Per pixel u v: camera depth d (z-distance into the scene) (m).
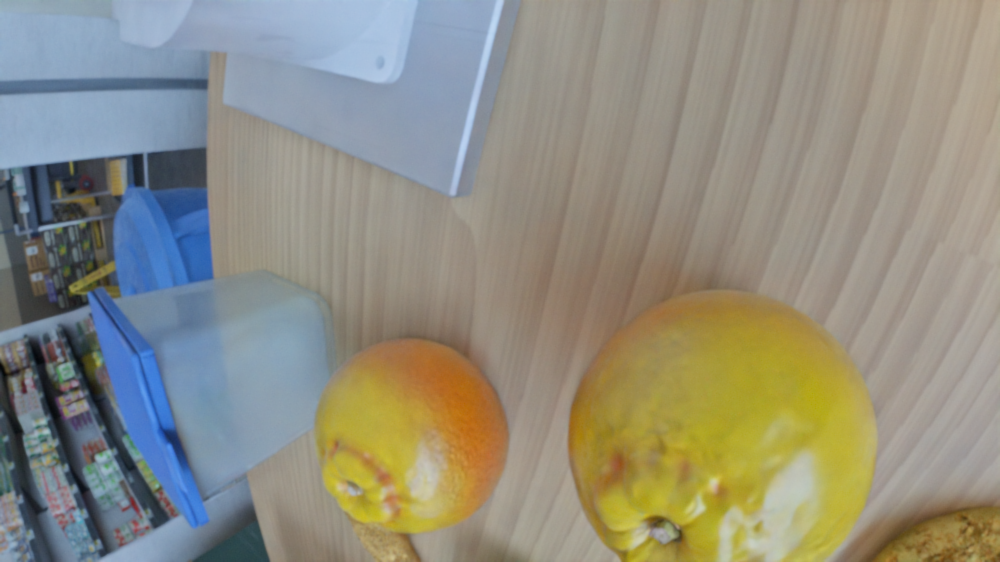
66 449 2.477
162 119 1.383
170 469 0.156
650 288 0.142
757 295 0.096
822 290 0.112
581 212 0.148
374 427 0.137
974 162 0.080
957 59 0.076
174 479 0.158
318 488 0.323
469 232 0.176
